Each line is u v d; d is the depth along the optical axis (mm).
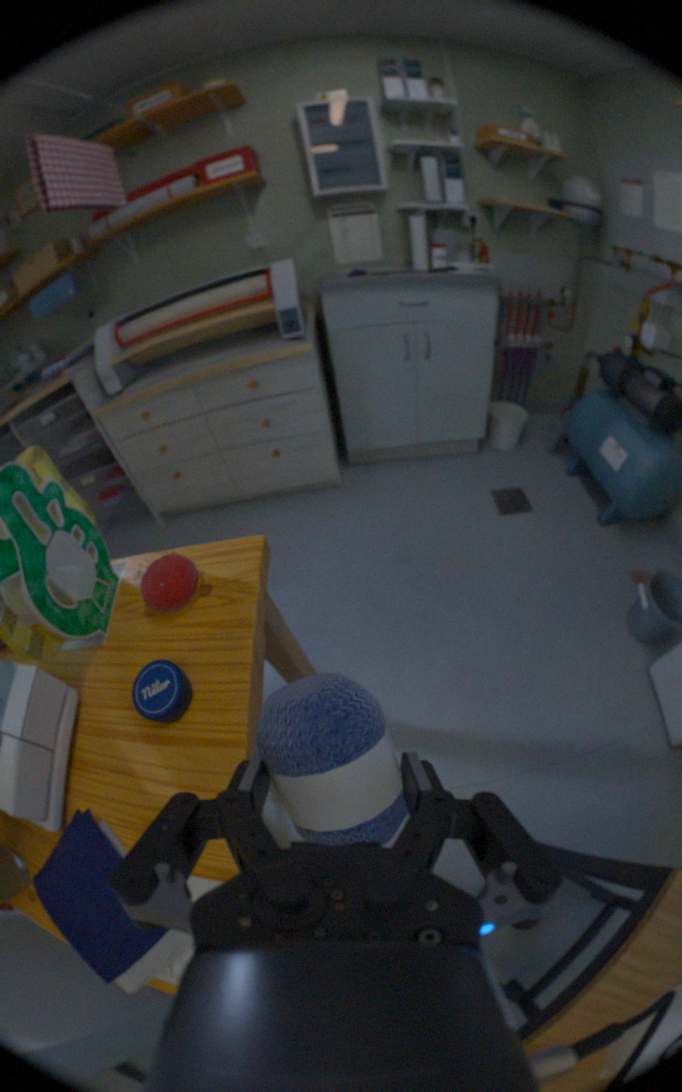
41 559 248
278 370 1060
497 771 774
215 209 868
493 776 768
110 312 1153
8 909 375
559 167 591
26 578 224
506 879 68
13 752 174
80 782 227
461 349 1137
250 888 67
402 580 1209
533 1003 214
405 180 810
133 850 71
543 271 1086
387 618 1126
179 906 58
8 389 1110
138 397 1037
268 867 71
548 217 775
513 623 1040
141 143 471
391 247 1089
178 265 1055
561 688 877
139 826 204
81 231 747
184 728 261
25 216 511
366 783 132
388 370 1219
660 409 777
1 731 185
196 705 274
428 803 111
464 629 1059
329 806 127
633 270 766
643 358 991
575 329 1321
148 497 1457
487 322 1036
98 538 352
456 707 911
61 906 129
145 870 64
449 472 1534
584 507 1296
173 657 307
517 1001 243
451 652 1019
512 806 703
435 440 1492
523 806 695
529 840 79
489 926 54
